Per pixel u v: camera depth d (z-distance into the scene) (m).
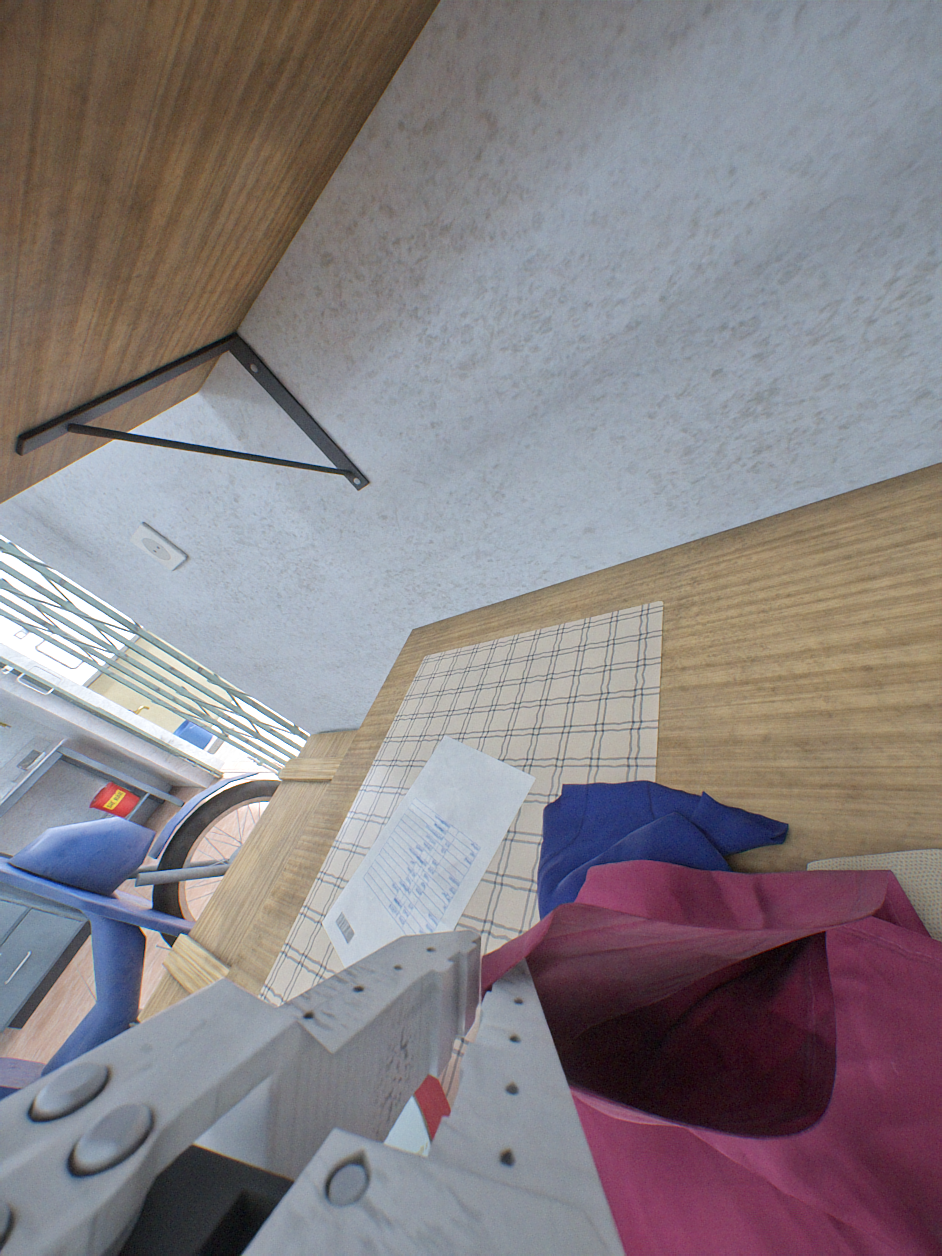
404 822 0.429
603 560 0.510
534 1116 0.055
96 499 0.724
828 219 0.264
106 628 1.476
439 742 0.482
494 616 0.597
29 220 0.168
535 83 0.257
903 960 0.176
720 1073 0.162
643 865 0.241
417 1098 0.234
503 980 0.085
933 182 0.242
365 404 0.448
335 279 0.368
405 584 0.654
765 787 0.262
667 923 0.105
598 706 0.380
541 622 0.519
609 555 0.502
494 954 0.091
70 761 3.036
